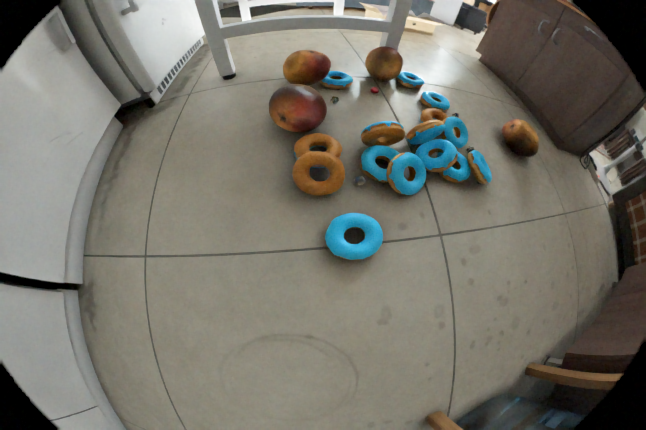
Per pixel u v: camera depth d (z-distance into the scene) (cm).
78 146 28.9
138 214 39.4
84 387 13.1
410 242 38.4
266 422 24.4
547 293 33.2
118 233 37.6
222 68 51.4
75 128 26.3
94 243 36.4
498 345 29.7
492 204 41.8
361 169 42.5
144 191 41.5
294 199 41.1
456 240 38.6
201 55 67.3
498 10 33.3
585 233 39.3
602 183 49.1
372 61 48.7
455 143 44.2
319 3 96.5
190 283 34.8
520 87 57.3
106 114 36.2
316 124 41.7
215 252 37.1
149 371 26.7
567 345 25.1
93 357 24.7
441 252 37.8
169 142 46.7
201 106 51.6
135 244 37.0
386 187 42.5
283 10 102.2
